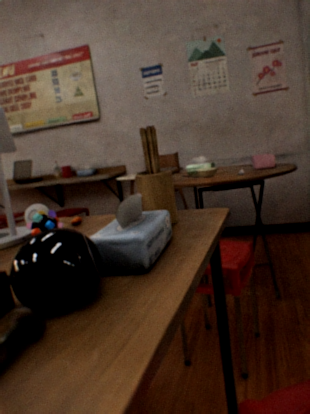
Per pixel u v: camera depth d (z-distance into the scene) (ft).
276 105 8.443
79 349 0.893
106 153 9.859
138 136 9.513
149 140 2.214
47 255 1.057
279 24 8.064
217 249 2.523
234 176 4.944
